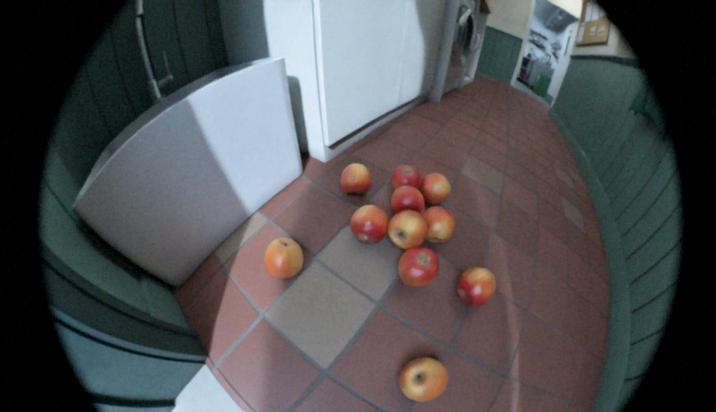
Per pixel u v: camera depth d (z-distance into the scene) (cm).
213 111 23.5
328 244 41.2
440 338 29.8
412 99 76.1
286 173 47.7
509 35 159.1
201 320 29.0
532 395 19.1
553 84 191.5
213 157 28.4
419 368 22.1
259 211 46.0
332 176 53.1
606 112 39.9
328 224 43.8
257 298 33.4
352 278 36.8
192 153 24.3
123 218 15.9
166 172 21.3
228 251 38.8
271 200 47.8
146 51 16.1
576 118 83.0
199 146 24.8
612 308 23.2
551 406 15.4
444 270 37.7
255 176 39.7
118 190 13.7
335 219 44.6
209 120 23.9
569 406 12.7
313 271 37.3
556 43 156.5
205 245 35.4
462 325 31.0
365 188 44.8
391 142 64.5
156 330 16.3
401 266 33.0
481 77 200.4
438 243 41.4
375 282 36.4
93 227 10.2
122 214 15.5
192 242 31.9
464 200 49.3
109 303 8.9
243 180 37.4
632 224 23.5
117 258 17.5
